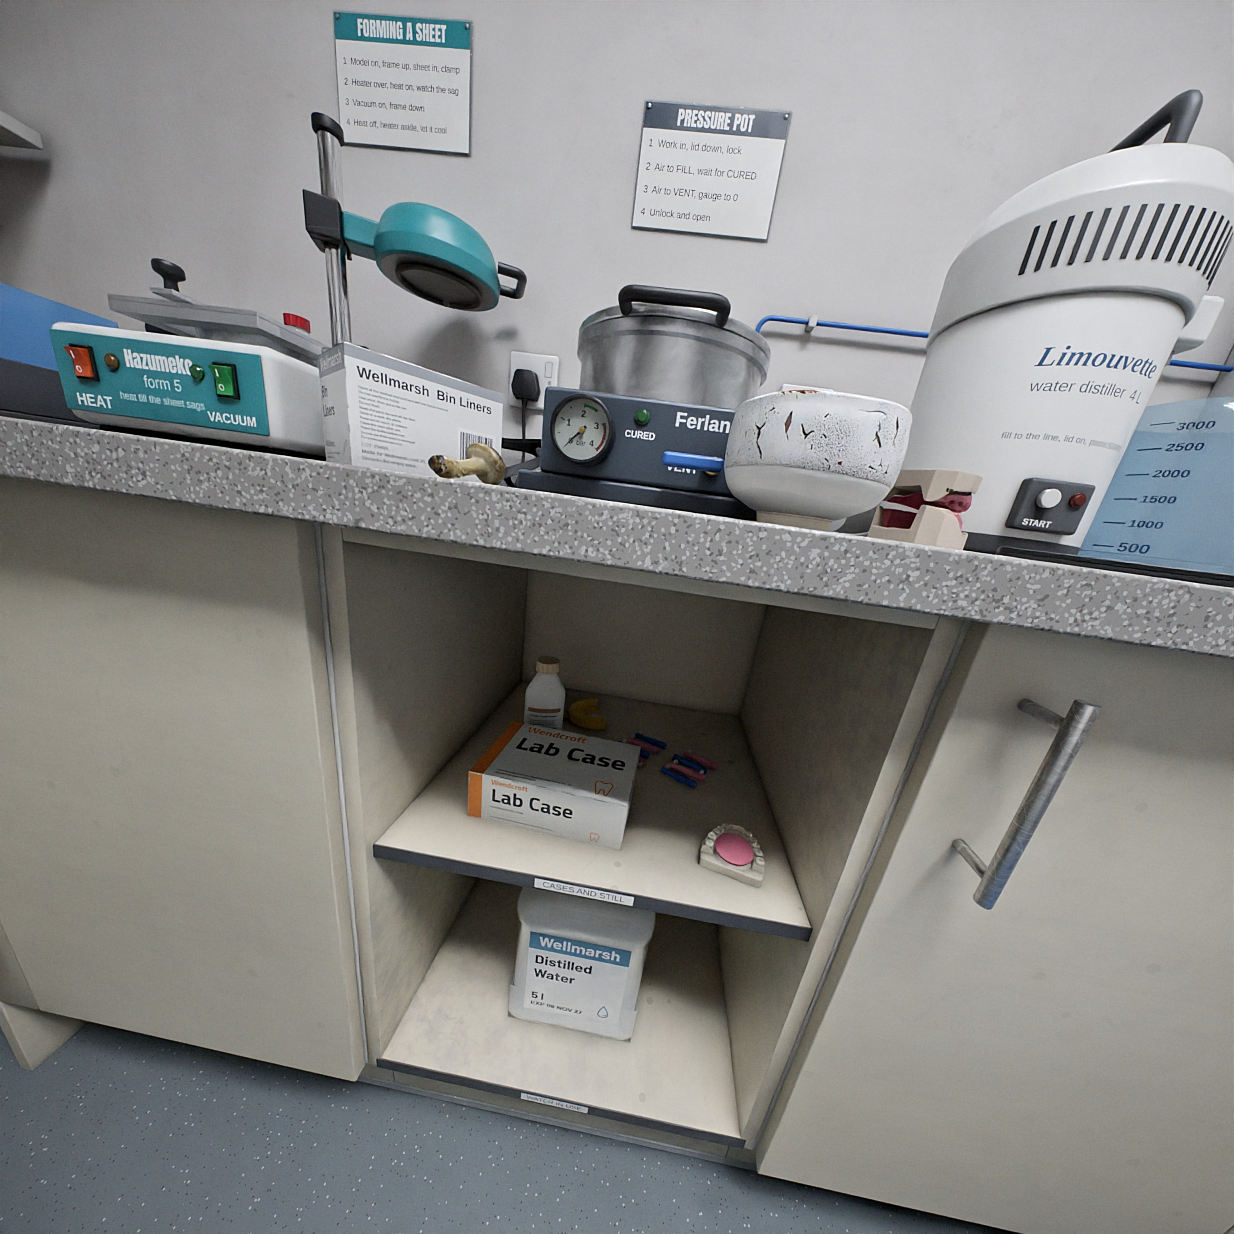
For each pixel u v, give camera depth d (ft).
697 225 2.090
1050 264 1.188
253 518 1.028
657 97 1.972
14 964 1.704
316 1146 1.847
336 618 1.161
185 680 1.195
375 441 1.252
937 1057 1.335
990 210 1.971
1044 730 0.985
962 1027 1.286
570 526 0.827
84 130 2.244
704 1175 1.919
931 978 1.241
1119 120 1.841
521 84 2.008
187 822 1.363
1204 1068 1.238
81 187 2.325
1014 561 0.766
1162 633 0.776
